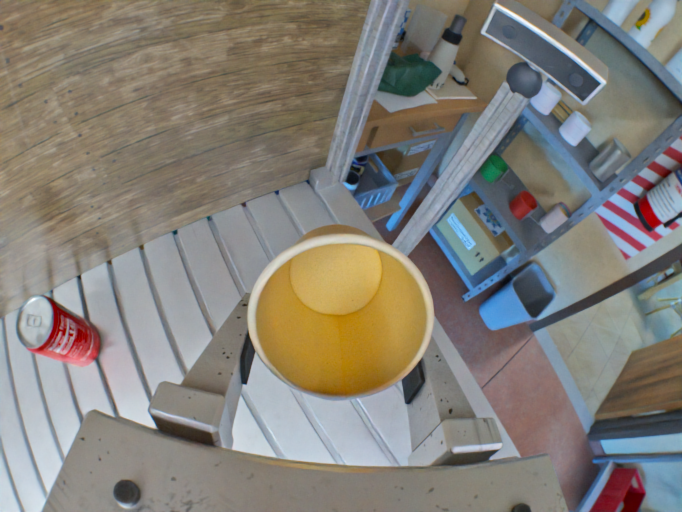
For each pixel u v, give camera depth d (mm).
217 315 384
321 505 51
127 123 236
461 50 1202
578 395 1394
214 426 64
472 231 1334
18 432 223
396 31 281
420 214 325
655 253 783
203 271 405
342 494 54
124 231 354
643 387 1159
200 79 248
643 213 700
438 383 96
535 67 153
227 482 50
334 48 300
